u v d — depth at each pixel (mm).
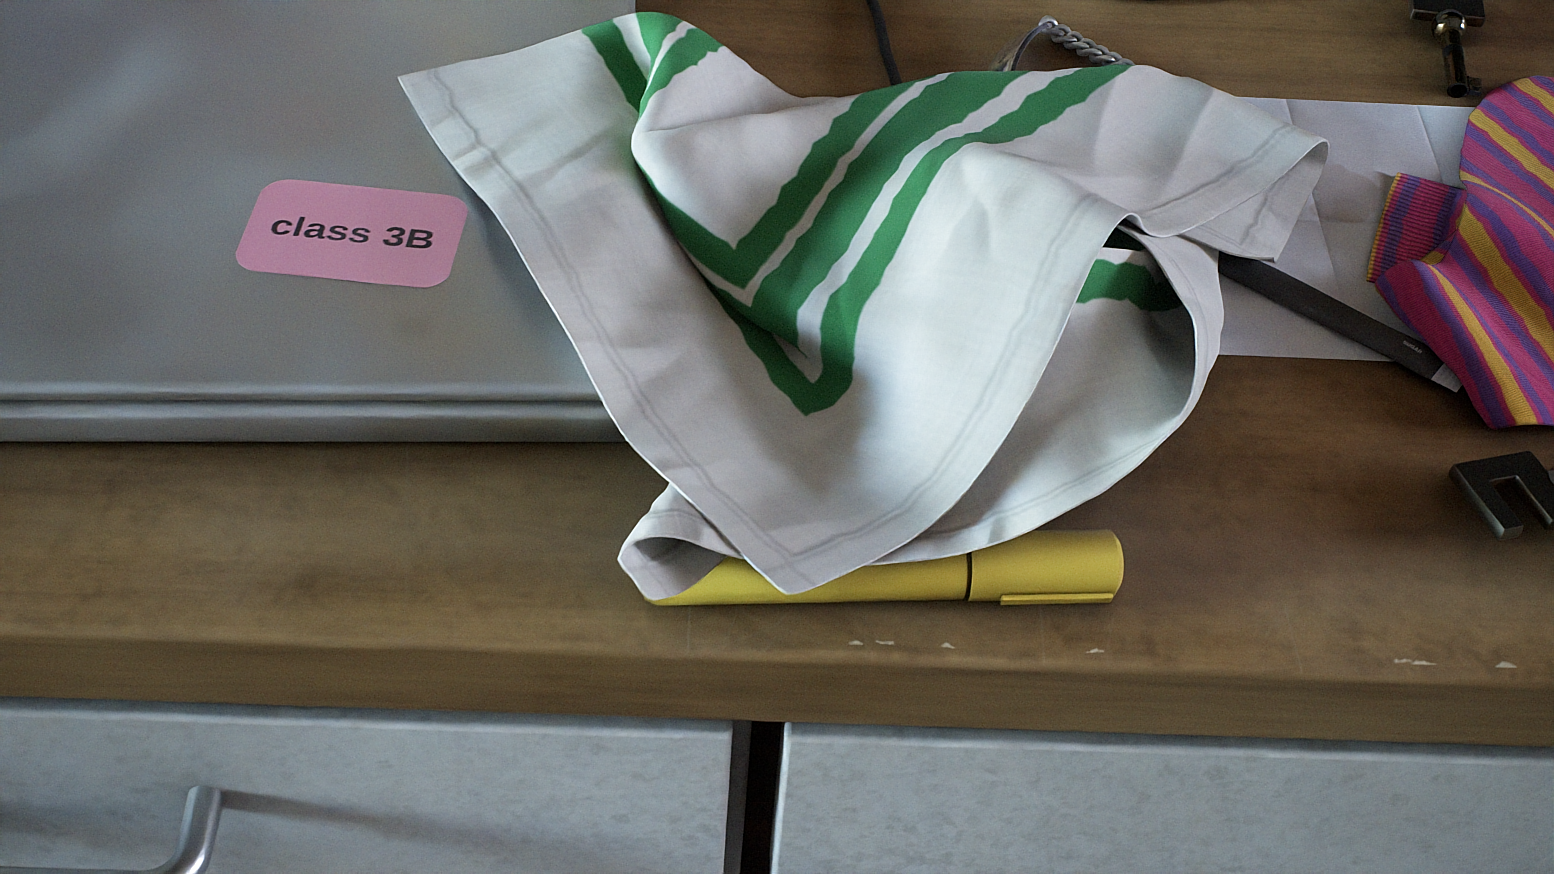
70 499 545
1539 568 557
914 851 591
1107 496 566
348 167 603
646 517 512
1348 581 550
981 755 557
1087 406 542
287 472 555
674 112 609
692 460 535
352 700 535
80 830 583
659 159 591
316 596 527
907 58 700
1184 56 710
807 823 581
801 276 587
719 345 573
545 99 624
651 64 629
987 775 563
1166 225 609
